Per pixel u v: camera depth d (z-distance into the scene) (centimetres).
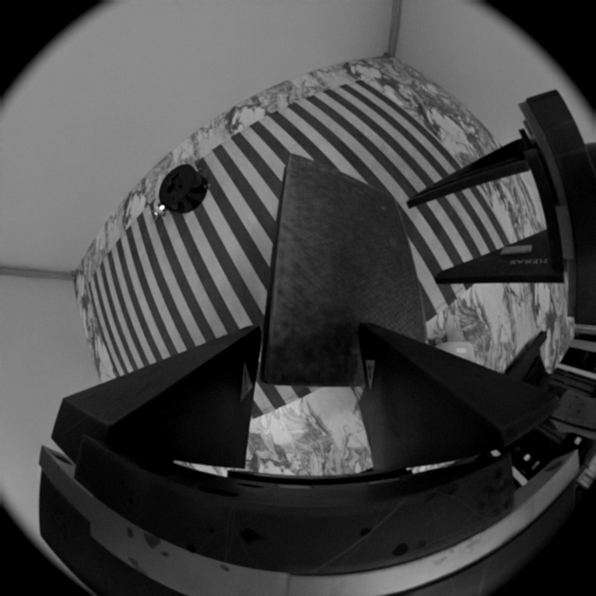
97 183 33.5
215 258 38.6
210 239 38.9
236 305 37.8
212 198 39.1
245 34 18.7
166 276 40.7
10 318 20.2
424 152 31.6
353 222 15.3
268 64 29.7
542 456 29.4
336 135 34.8
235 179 38.3
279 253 11.8
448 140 30.4
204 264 39.1
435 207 31.7
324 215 14.4
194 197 36.7
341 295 12.4
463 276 9.0
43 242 30.1
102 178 33.5
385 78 32.3
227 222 38.3
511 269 6.5
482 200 29.4
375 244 15.4
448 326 31.4
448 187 7.3
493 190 28.7
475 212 29.9
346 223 14.9
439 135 30.8
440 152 30.9
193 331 39.4
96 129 21.1
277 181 36.8
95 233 46.2
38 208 22.0
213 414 5.3
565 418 8.5
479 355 29.9
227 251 38.2
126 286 43.3
